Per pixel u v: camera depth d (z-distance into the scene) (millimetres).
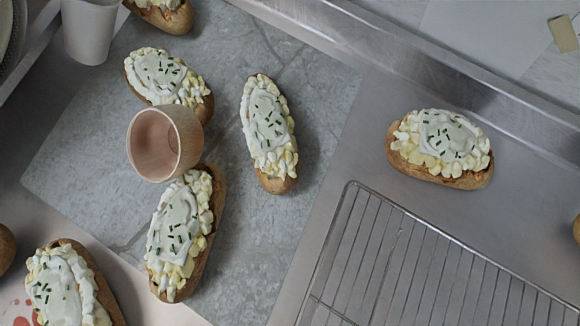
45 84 509
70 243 384
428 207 453
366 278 427
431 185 462
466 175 417
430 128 406
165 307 417
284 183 411
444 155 401
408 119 432
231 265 430
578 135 425
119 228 444
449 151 399
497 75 469
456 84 465
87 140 481
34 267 374
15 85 457
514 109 446
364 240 441
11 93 504
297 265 432
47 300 345
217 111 493
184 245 368
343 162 472
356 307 417
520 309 391
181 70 431
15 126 489
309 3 495
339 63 516
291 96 500
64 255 365
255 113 407
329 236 417
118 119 490
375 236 442
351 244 439
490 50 446
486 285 424
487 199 456
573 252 436
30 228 446
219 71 513
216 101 498
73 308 346
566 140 440
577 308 392
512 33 413
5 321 413
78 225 445
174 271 367
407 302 419
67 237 442
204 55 521
